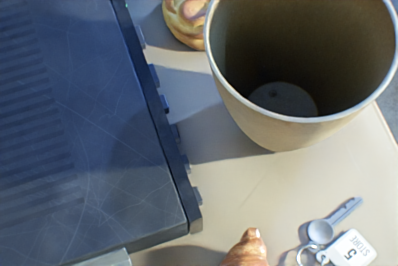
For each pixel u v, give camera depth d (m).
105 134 0.579
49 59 0.609
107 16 0.627
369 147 0.630
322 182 0.617
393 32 0.501
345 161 0.625
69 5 0.632
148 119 0.585
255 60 0.622
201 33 0.647
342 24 0.568
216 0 0.511
